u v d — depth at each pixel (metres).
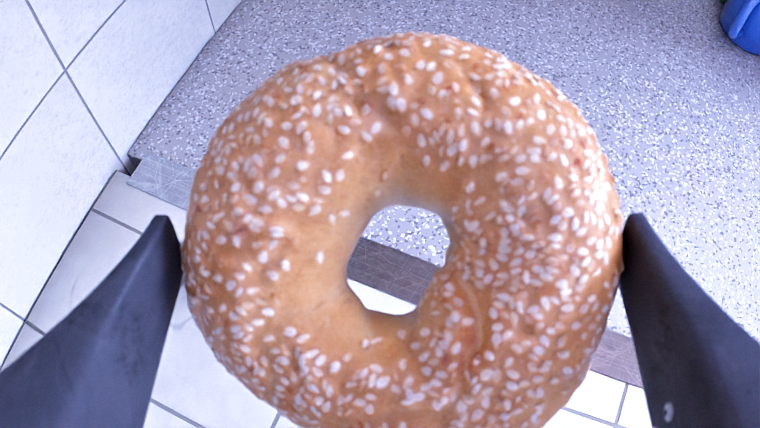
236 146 0.108
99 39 0.397
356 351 0.110
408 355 0.108
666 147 0.494
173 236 0.117
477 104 0.105
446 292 0.109
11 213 0.367
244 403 0.391
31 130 0.362
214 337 0.112
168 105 0.508
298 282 0.109
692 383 0.081
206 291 0.108
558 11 0.569
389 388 0.106
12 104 0.335
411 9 0.564
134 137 0.489
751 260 0.443
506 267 0.104
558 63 0.535
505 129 0.103
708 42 0.560
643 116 0.509
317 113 0.106
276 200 0.106
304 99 0.107
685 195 0.471
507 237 0.104
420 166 0.108
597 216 0.104
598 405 0.391
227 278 0.107
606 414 0.388
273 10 0.563
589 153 0.105
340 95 0.107
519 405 0.102
